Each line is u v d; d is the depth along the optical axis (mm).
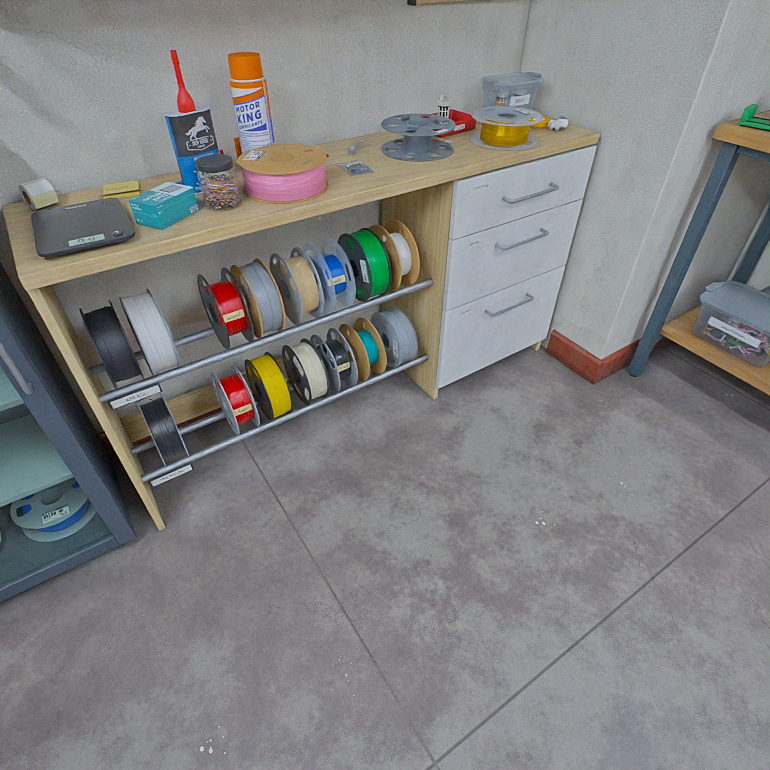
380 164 1312
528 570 1377
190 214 1077
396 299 1825
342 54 1360
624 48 1400
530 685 1168
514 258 1632
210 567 1380
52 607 1298
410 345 1663
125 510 1420
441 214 1426
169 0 1096
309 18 1267
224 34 1187
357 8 1316
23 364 979
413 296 1719
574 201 1642
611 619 1280
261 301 1261
